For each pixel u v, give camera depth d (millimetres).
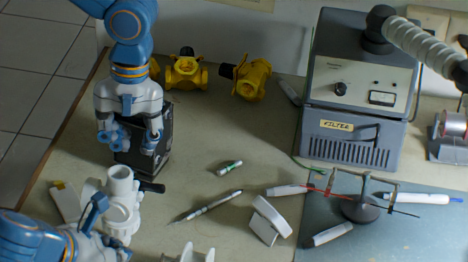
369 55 1620
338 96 1640
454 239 1615
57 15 3591
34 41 3439
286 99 1922
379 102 1644
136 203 1534
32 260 1130
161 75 1969
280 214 1646
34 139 2986
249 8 1919
